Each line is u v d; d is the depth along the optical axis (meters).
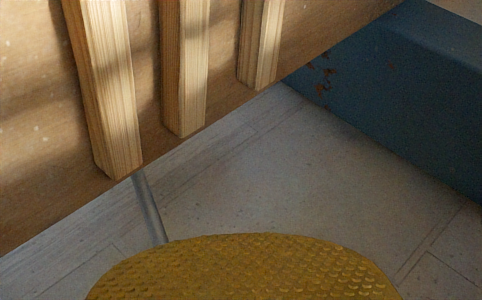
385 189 0.549
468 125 0.464
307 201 0.529
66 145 0.248
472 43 0.461
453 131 0.479
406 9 0.497
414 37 0.462
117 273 0.164
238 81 0.337
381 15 0.485
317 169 0.563
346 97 0.556
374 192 0.545
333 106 0.578
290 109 0.634
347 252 0.171
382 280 0.151
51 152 0.243
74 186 0.270
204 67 0.264
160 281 0.157
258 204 0.522
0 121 0.210
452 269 0.482
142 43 0.248
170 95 0.272
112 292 0.151
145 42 0.249
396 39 0.473
